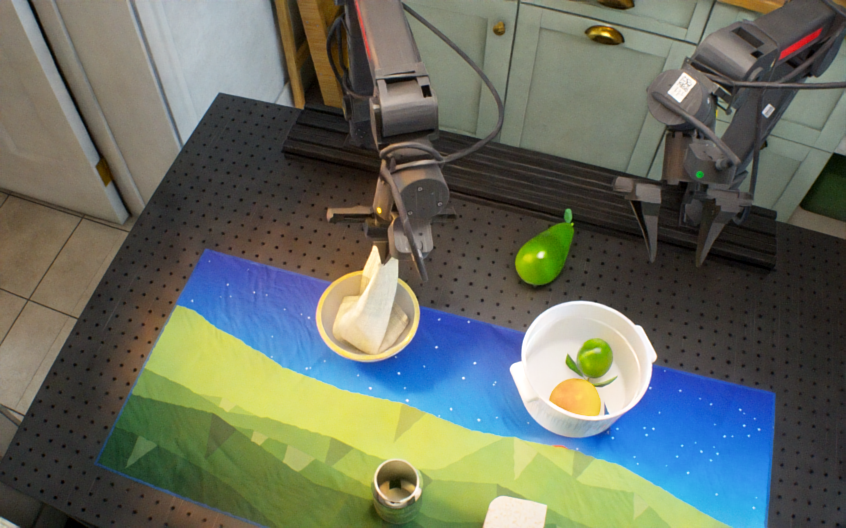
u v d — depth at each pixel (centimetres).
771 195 201.7
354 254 120.0
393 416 104.0
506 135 217.5
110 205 213.0
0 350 196.5
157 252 119.7
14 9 149.4
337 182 128.6
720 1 154.1
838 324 113.0
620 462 100.2
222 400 104.9
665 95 74.6
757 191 202.4
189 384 106.2
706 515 95.5
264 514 95.4
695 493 97.3
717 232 81.0
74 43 161.4
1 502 143.0
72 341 109.8
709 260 119.7
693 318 113.7
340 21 104.7
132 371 107.2
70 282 210.4
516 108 207.1
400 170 81.8
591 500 97.0
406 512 89.3
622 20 171.0
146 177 202.2
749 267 117.9
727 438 102.0
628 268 119.0
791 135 180.8
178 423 102.6
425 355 109.6
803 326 112.8
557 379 107.1
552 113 205.2
